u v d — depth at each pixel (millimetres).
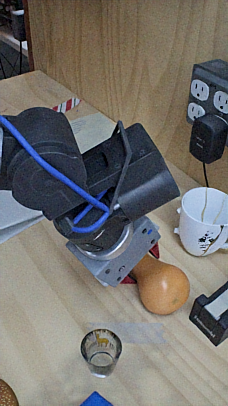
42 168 255
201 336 457
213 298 474
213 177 660
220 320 420
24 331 464
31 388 405
